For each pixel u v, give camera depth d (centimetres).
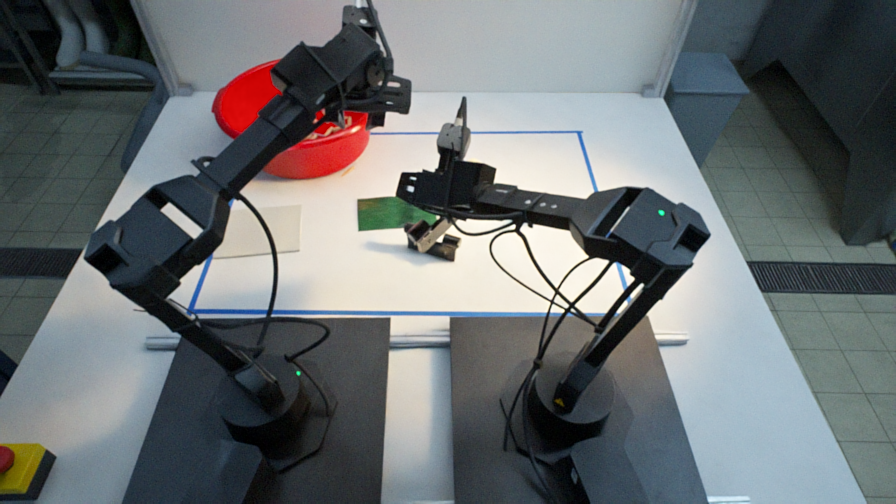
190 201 55.5
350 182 131.2
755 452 88.9
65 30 303.5
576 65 152.4
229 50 147.1
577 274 113.2
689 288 111.2
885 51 222.3
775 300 222.2
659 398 92.1
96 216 248.1
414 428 90.7
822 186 269.5
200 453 84.7
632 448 86.3
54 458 86.0
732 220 252.6
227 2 137.5
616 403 90.4
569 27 144.1
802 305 220.7
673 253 53.8
